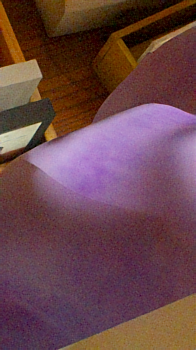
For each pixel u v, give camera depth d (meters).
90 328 0.120
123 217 0.115
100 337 0.080
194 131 0.134
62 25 0.472
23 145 0.417
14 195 0.119
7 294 0.125
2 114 0.386
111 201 0.117
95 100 0.481
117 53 0.459
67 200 0.118
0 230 0.120
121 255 0.115
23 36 0.480
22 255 0.119
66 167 0.120
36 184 0.119
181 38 0.204
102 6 0.467
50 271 0.118
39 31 0.484
